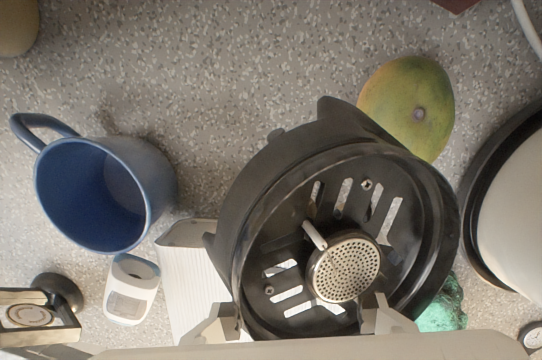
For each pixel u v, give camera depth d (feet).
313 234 0.574
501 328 1.427
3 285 1.310
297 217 0.576
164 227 1.191
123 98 0.987
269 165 0.515
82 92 0.979
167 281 0.987
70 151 0.887
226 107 1.000
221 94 0.983
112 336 1.441
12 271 1.278
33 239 1.212
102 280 1.300
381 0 0.875
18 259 1.253
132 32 0.908
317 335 0.786
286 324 0.735
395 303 0.775
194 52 0.931
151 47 0.925
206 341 0.590
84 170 1.005
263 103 0.995
